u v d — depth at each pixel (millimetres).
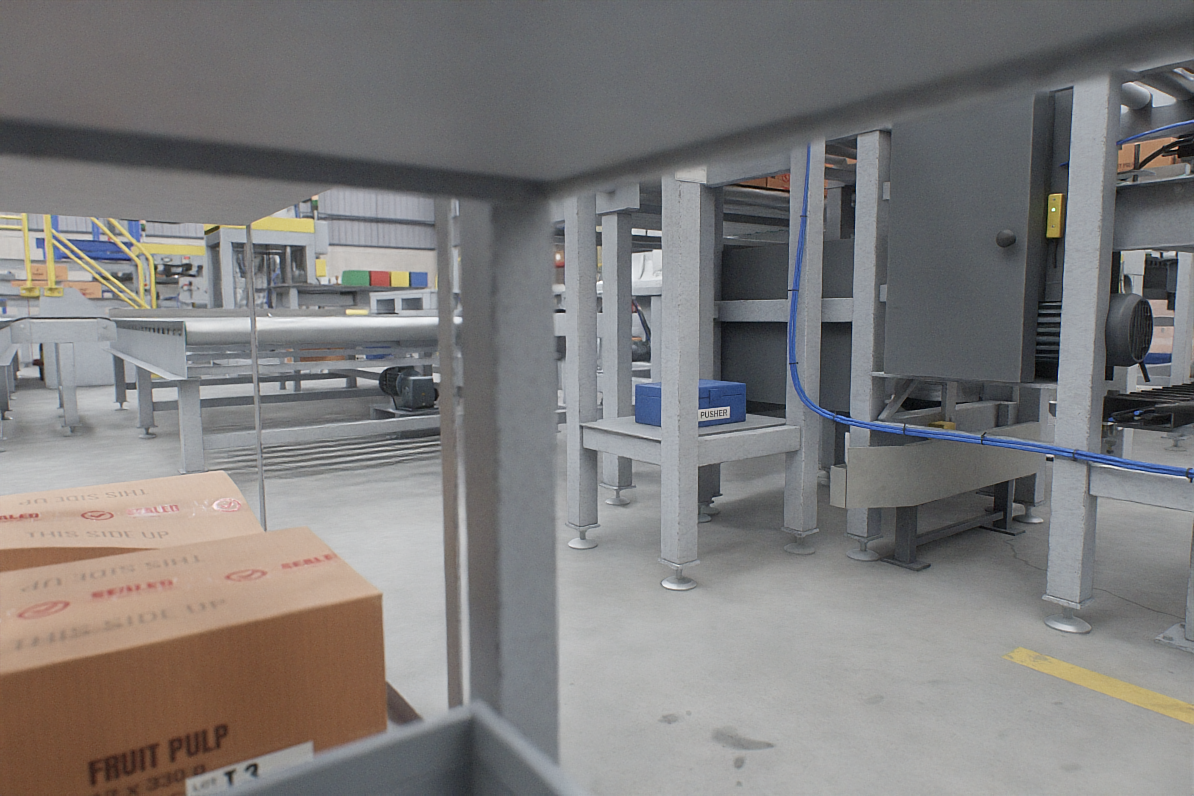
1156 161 3398
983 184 1532
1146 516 2301
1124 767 1036
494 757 442
